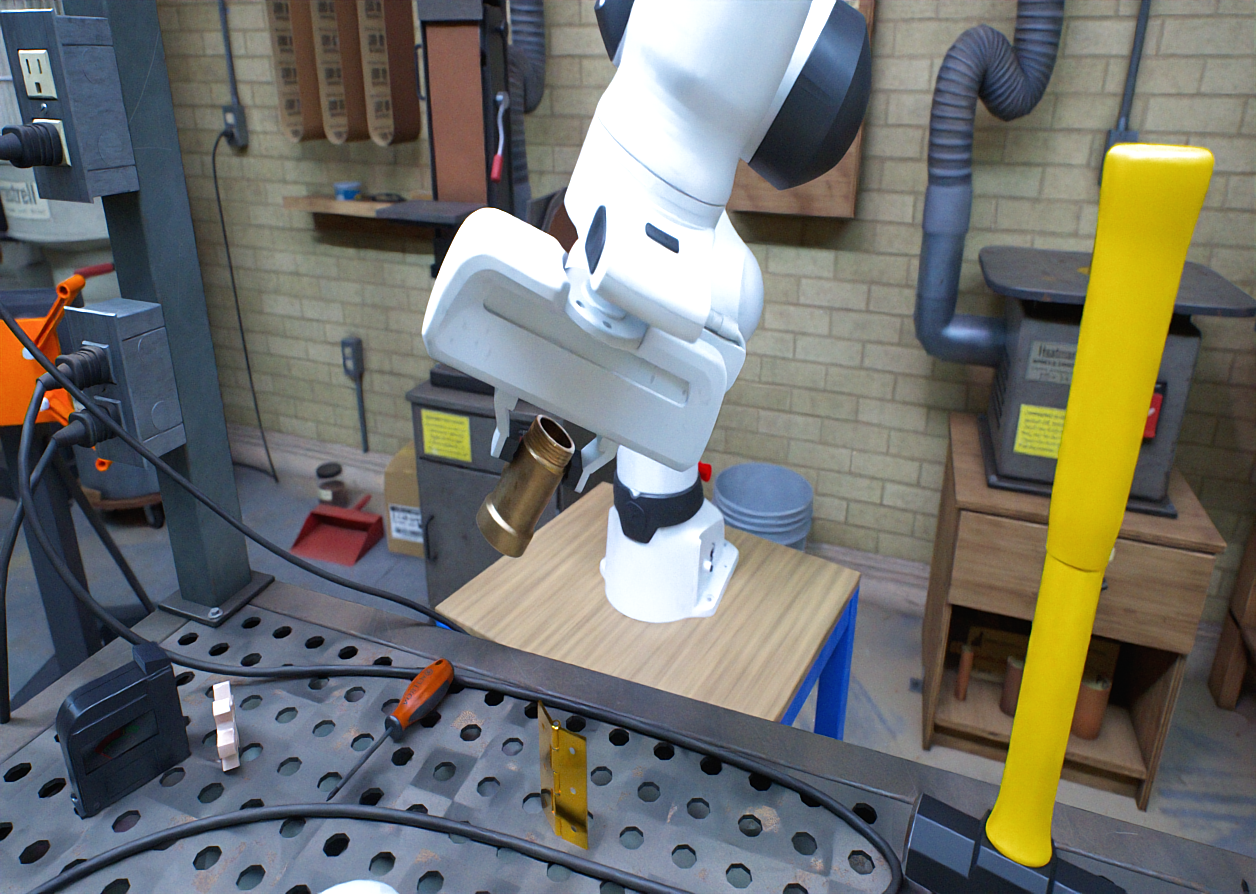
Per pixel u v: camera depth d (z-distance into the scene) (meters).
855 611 1.115
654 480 0.958
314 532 2.802
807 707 2.053
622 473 0.984
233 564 0.778
